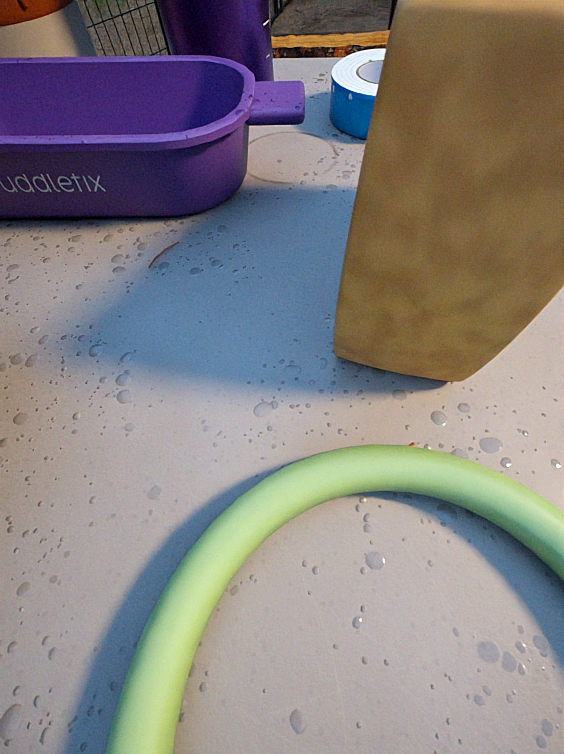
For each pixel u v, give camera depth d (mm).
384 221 76
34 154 152
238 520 93
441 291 85
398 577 98
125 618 95
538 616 92
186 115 208
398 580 97
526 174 62
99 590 98
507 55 52
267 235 178
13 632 94
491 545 101
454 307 88
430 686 86
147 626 83
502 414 123
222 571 89
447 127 60
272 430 122
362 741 81
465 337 97
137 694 75
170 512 109
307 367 136
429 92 58
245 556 94
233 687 87
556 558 90
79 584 99
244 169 191
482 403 125
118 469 116
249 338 144
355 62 232
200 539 93
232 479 114
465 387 129
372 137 65
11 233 186
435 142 62
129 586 99
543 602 94
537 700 84
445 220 72
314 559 101
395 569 99
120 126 213
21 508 111
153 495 112
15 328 151
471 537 103
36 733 84
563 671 87
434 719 83
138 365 138
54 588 99
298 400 128
